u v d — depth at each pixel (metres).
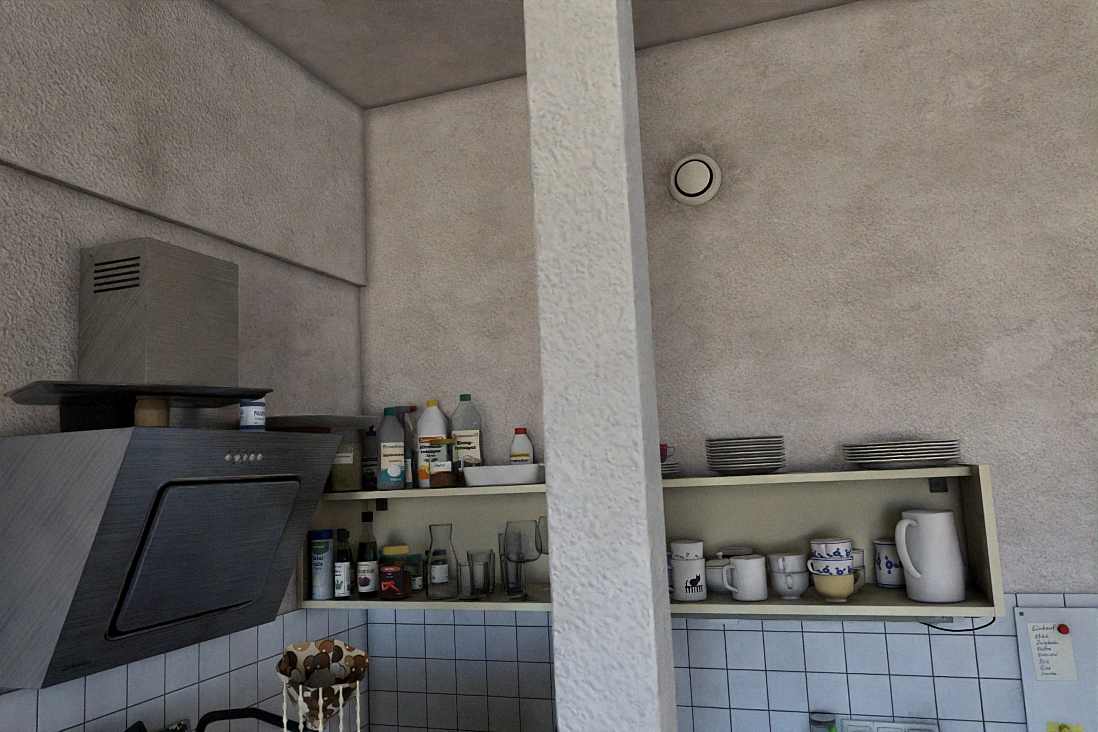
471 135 2.582
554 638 0.970
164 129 1.887
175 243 1.928
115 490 1.380
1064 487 1.941
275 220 2.239
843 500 2.097
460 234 2.559
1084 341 1.957
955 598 1.731
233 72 2.129
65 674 1.421
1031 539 1.953
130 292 1.623
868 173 2.164
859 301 2.139
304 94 2.418
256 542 1.758
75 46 1.677
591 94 1.024
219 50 2.086
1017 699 1.923
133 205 1.789
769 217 2.240
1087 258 1.973
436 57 2.406
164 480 1.473
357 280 2.602
